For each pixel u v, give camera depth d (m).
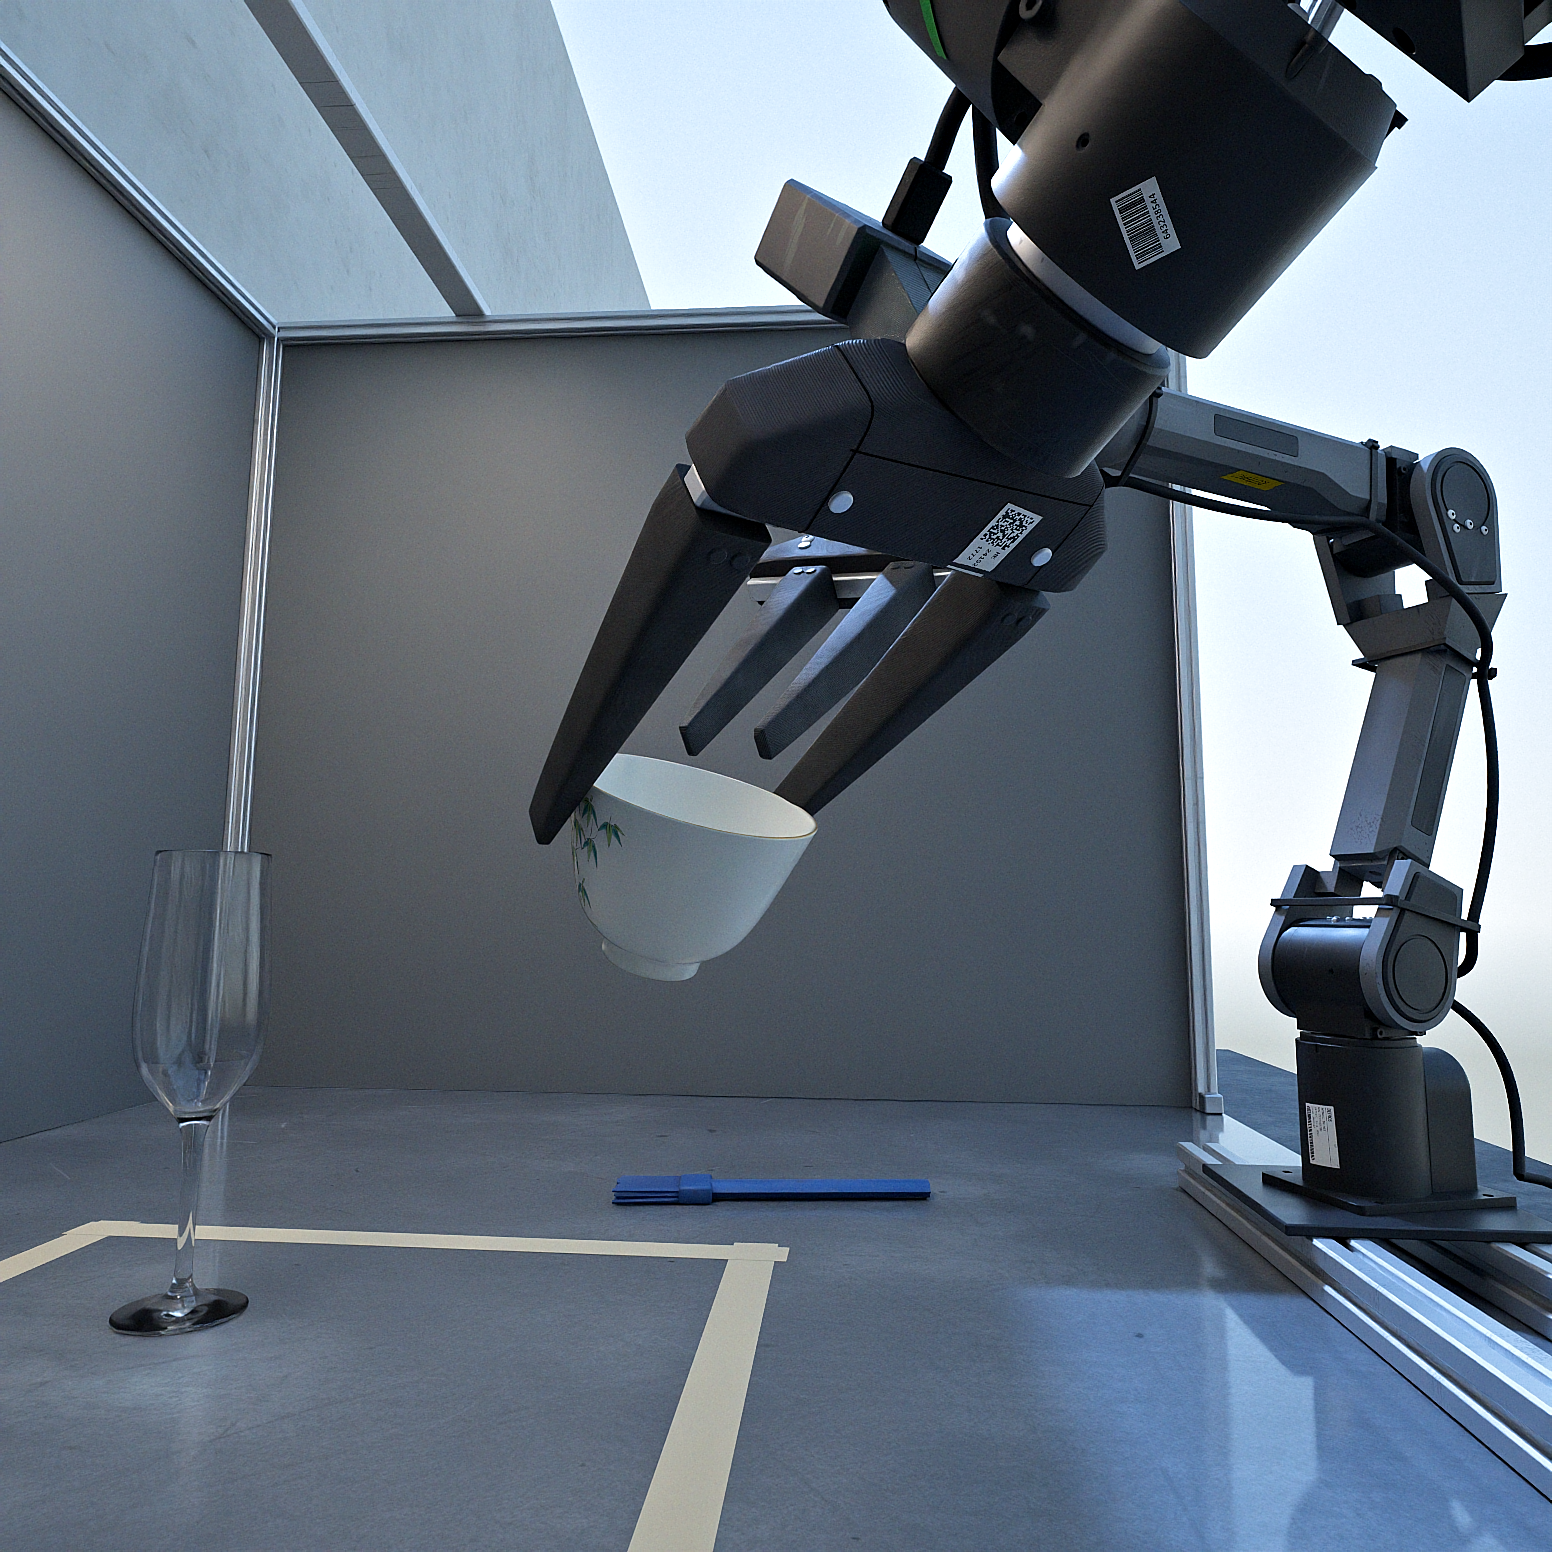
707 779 0.387
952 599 0.320
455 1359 0.471
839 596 0.501
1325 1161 0.609
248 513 1.255
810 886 1.172
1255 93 0.189
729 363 1.256
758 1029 1.156
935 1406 0.431
